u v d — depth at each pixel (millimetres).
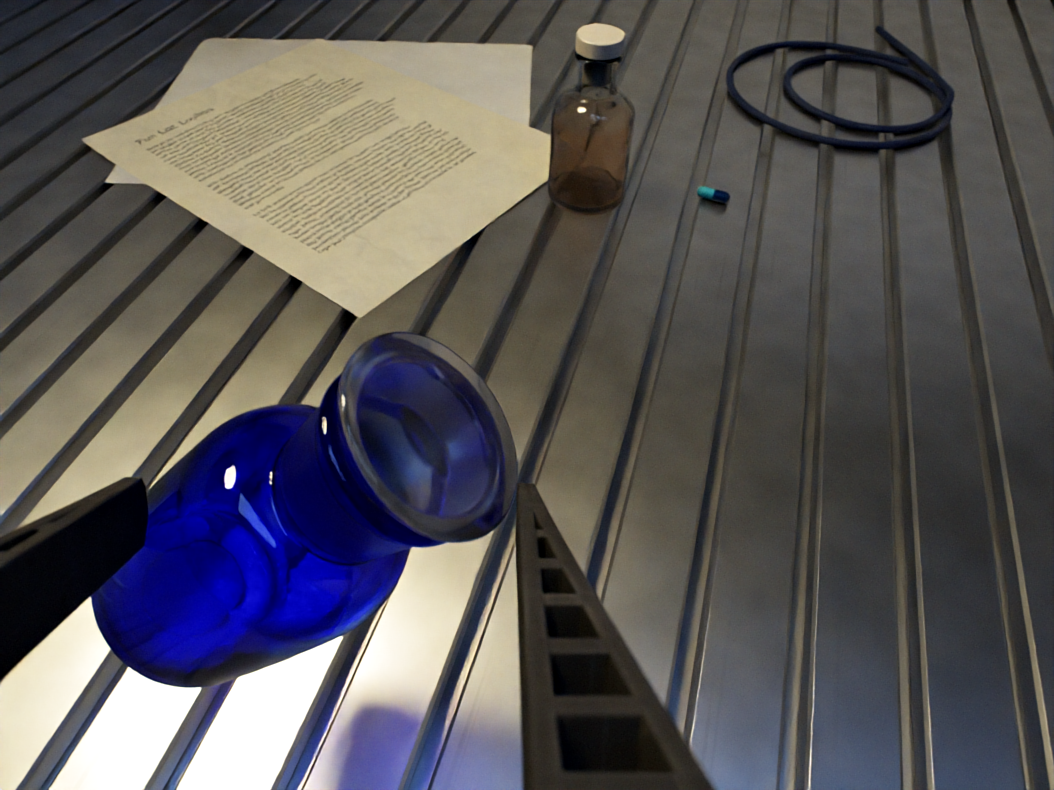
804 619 297
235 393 357
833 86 579
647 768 80
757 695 266
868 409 355
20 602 117
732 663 273
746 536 309
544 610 104
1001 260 432
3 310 393
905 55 605
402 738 255
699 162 518
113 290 404
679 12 658
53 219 446
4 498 316
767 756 252
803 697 272
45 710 259
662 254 431
